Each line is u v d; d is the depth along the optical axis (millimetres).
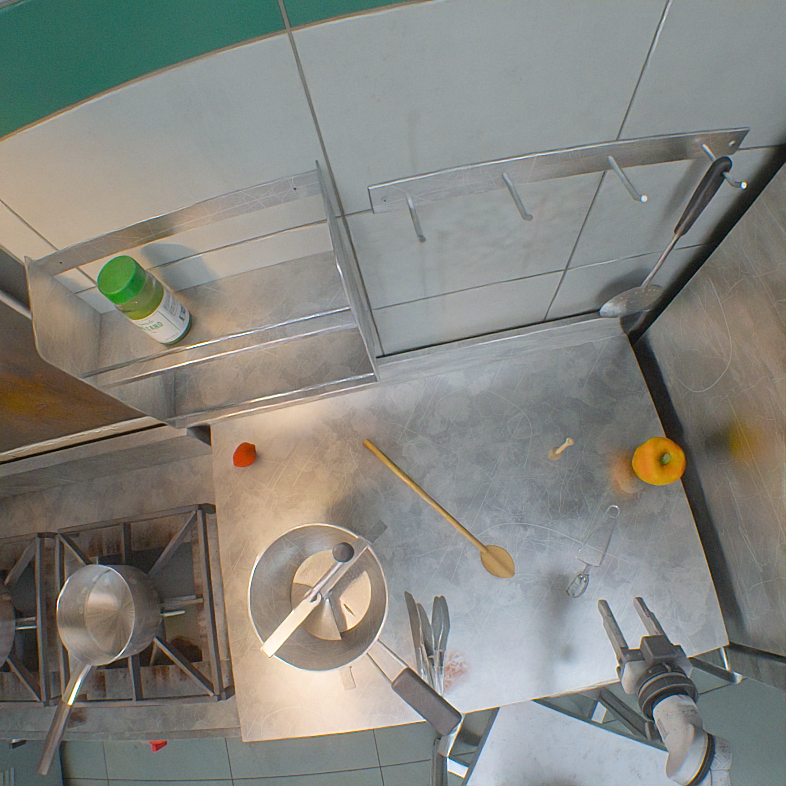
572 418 822
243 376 680
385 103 351
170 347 501
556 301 736
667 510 749
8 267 412
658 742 868
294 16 269
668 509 749
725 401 628
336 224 455
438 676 706
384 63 316
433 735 1400
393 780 1364
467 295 670
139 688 783
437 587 757
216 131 343
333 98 338
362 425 865
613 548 741
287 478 848
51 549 950
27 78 256
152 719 809
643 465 707
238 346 489
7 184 328
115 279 401
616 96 370
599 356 854
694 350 682
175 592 1049
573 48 321
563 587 732
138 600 750
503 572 745
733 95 374
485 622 729
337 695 717
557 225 545
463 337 804
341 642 655
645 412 808
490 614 732
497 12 288
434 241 538
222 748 1449
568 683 682
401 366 810
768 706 1276
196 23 258
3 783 1159
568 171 451
